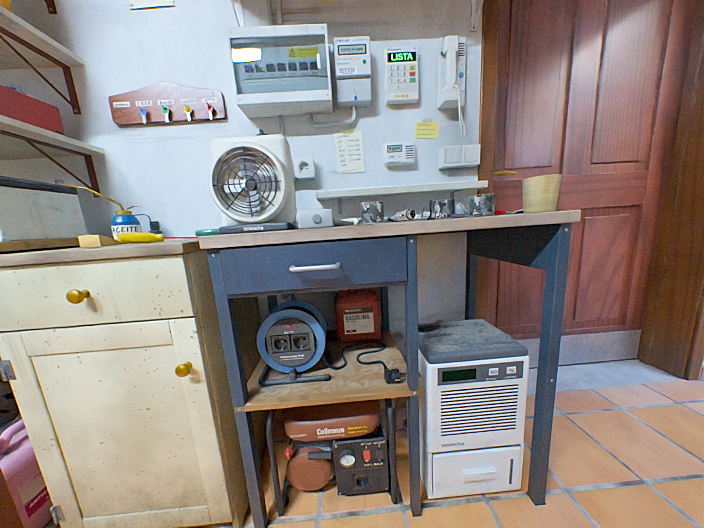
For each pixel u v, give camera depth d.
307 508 0.707
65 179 0.850
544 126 1.043
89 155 0.833
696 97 1.005
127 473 0.594
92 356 0.538
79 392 0.551
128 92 0.796
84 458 0.582
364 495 0.730
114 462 0.587
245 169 0.524
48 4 0.750
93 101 0.811
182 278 0.511
